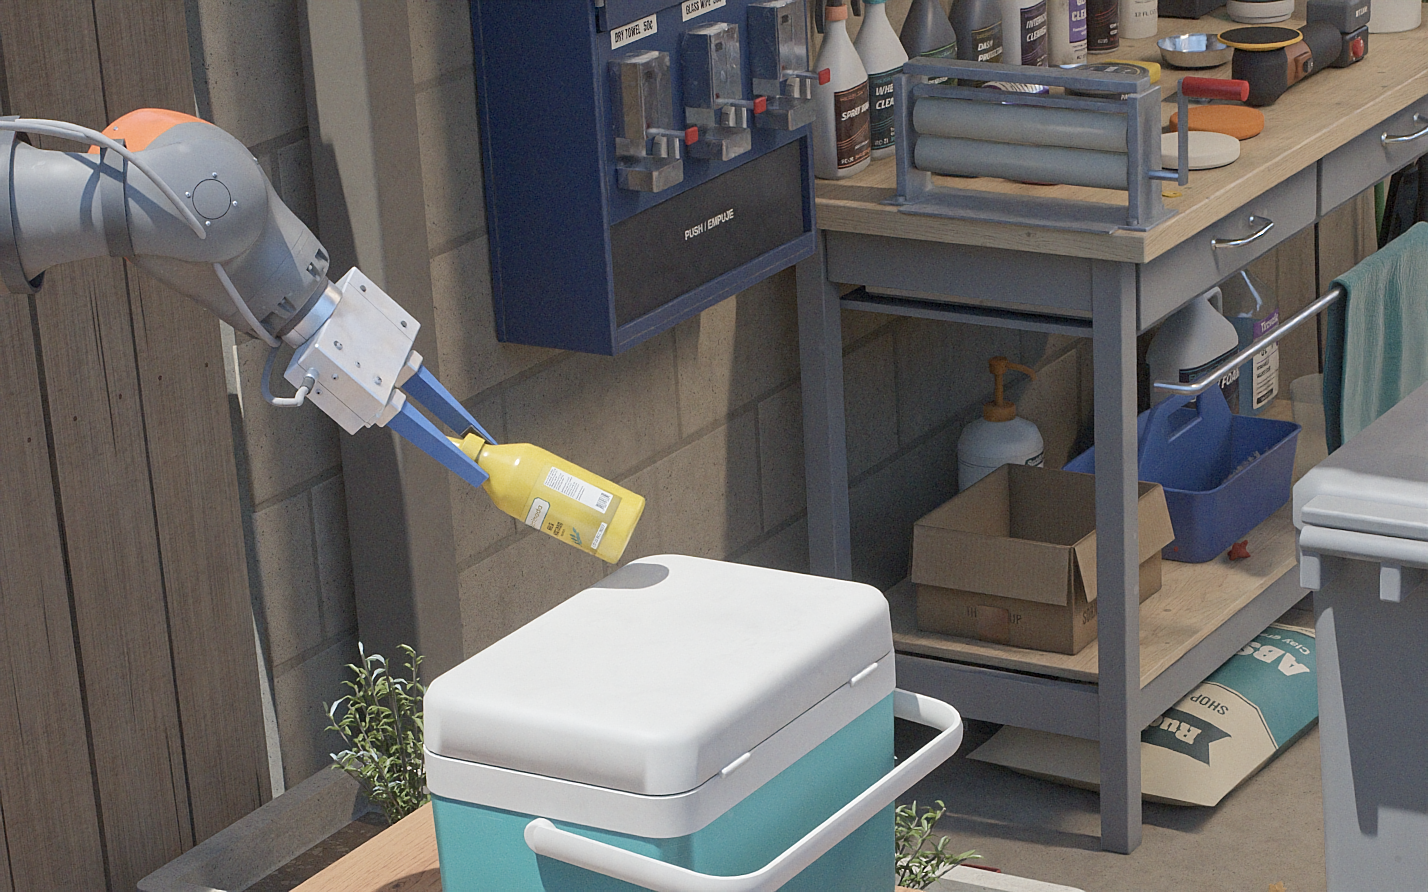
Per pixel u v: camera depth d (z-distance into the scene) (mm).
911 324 5641
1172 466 5722
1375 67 5649
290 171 4291
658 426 5067
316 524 4444
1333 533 3987
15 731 4042
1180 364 5967
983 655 5340
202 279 3075
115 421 4100
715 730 2966
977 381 5859
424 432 3163
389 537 4407
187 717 4291
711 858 2993
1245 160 5185
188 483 4223
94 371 4056
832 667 3114
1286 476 5822
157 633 4222
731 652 3075
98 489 4094
